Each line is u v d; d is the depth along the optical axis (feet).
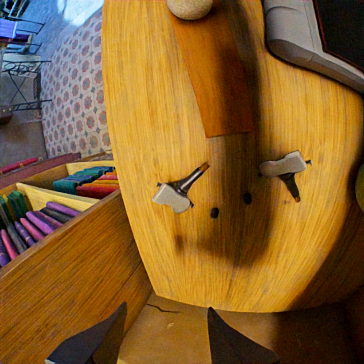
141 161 0.654
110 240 0.797
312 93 0.335
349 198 0.369
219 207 0.597
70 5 2.751
